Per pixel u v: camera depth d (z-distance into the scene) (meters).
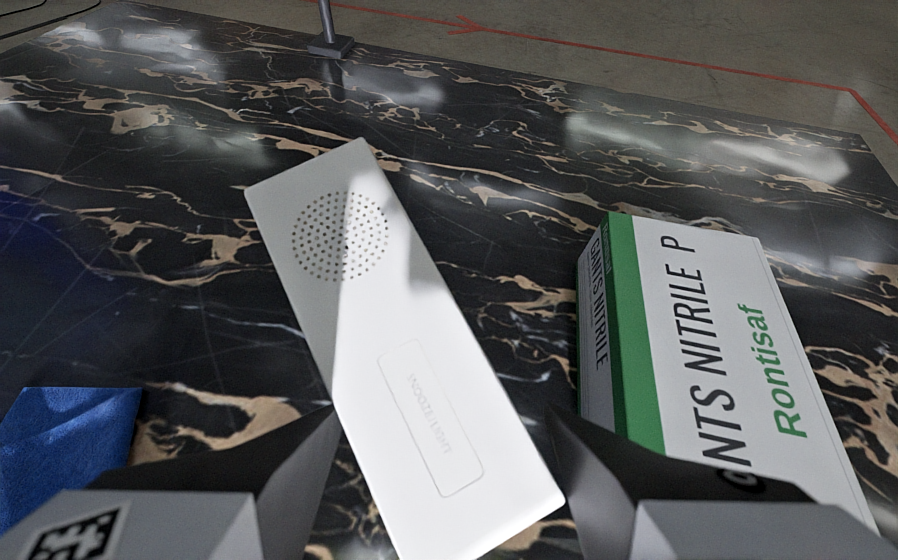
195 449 0.248
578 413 0.273
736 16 2.952
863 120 2.090
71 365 0.276
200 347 0.290
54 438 0.243
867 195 0.452
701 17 2.895
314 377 0.281
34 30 2.154
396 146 0.455
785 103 2.154
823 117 2.084
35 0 2.390
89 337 0.289
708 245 0.282
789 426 0.205
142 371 0.276
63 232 0.348
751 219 0.414
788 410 0.210
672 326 0.239
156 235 0.352
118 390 0.265
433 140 0.467
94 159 0.410
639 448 0.090
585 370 0.278
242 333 0.299
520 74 0.582
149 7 0.649
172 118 0.463
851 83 2.359
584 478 0.091
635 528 0.067
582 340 0.297
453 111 0.509
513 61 2.270
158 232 0.355
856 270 0.378
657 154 0.477
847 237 0.406
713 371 0.222
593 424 0.106
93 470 0.229
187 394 0.268
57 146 0.419
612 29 2.653
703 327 0.240
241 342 0.294
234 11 2.465
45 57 0.531
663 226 0.291
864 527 0.061
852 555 0.056
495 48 2.362
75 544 0.057
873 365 0.314
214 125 0.459
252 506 0.067
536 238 0.378
